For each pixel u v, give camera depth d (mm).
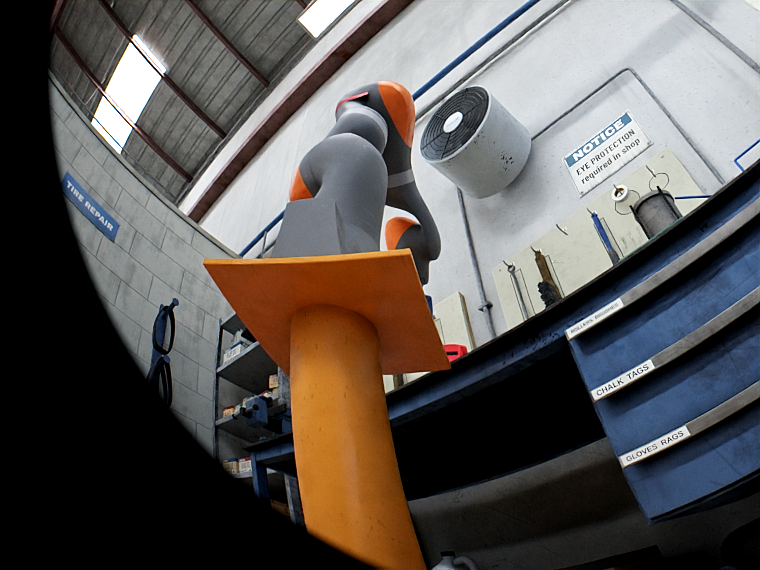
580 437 1177
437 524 1118
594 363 732
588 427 1194
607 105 2284
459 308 1832
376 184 852
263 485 767
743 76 1959
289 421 989
